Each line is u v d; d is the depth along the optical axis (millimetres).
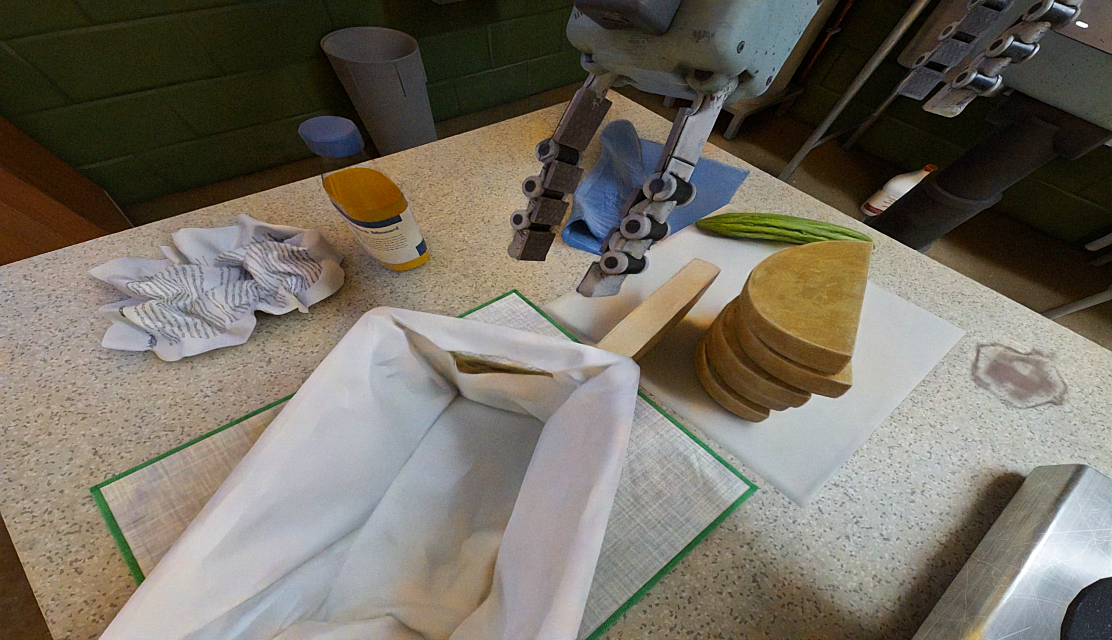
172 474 303
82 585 266
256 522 186
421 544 279
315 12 1424
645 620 277
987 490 343
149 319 350
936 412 379
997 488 345
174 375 346
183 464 308
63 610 259
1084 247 1834
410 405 290
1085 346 435
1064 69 523
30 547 275
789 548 307
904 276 473
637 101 2279
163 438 318
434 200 485
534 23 1907
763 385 294
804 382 269
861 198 1947
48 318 366
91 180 1449
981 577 278
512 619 189
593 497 187
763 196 535
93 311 373
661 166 184
